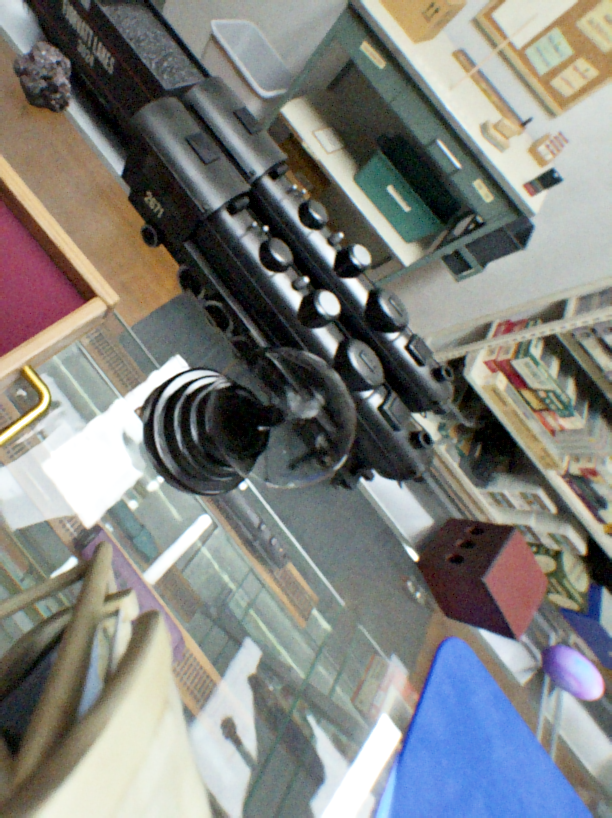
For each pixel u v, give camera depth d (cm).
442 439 161.6
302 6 147.1
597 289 130.6
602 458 133.8
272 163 25.3
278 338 24.2
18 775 6.8
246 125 25.2
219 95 25.4
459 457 163.3
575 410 130.7
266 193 26.2
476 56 120.8
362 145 147.9
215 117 25.2
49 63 26.6
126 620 16.0
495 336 147.1
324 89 151.2
